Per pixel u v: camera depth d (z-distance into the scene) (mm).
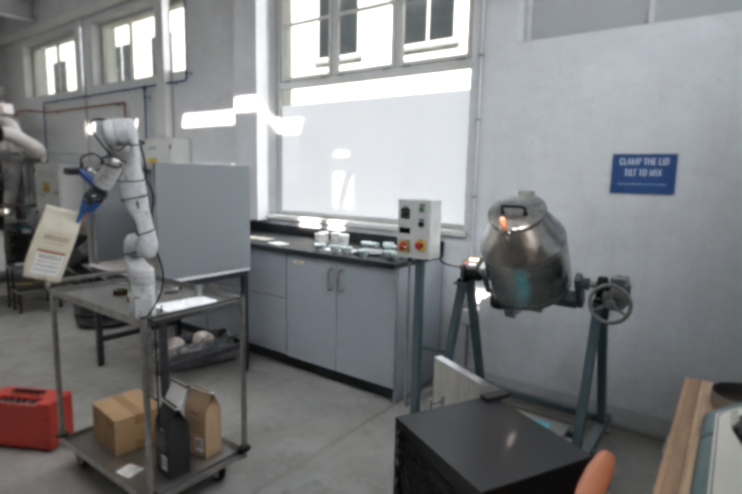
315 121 4267
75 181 6427
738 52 2433
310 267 3453
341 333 3344
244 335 2217
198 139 5023
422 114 3651
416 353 2758
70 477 2334
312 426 2857
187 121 5101
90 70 6166
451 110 3511
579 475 1408
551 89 2965
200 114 4964
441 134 3576
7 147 6831
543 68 2980
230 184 3346
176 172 3026
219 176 3271
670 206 2664
